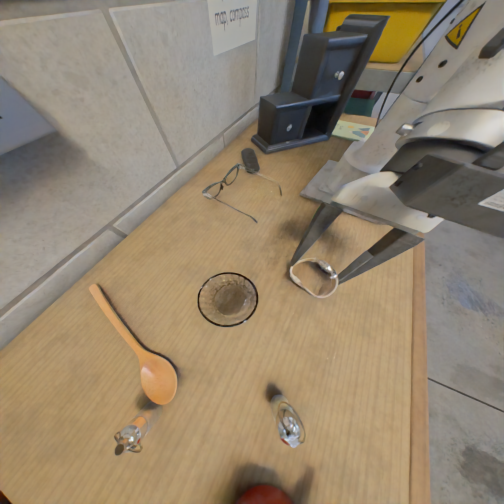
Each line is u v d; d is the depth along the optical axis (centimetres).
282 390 19.6
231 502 15.5
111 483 16.2
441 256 118.1
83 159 21.2
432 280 109.0
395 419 18.2
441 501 63.4
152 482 16.2
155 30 21.6
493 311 98.4
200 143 39.2
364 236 31.0
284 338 22.5
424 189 9.6
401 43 46.6
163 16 21.7
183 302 25.3
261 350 21.8
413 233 18.0
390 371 20.4
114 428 18.2
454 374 83.3
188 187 39.4
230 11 29.7
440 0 38.6
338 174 32.2
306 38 32.7
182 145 34.7
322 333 22.7
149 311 24.7
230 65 36.1
